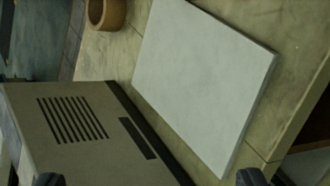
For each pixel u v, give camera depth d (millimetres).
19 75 4810
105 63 896
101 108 744
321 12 448
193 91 622
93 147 640
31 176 565
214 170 587
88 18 851
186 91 636
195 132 621
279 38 497
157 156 673
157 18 698
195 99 618
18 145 616
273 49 505
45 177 166
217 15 588
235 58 544
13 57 5013
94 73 945
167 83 679
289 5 483
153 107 717
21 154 605
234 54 546
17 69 4876
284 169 965
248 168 172
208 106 593
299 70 474
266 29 513
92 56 951
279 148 513
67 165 586
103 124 703
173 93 665
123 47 825
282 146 514
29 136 614
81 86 789
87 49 974
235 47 544
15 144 631
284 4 489
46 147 605
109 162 621
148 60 726
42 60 4077
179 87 651
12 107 662
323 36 446
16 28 4856
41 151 594
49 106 697
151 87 720
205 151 602
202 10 603
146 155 665
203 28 597
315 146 624
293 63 481
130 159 644
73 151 616
